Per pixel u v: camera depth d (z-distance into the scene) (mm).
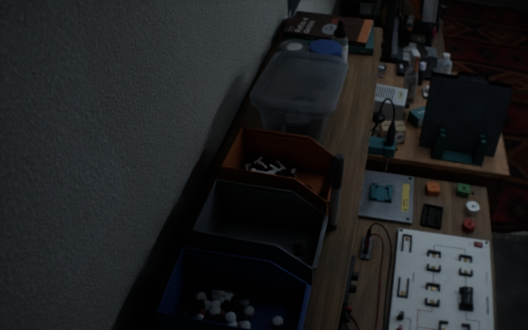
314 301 628
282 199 691
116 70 494
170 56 619
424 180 1503
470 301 1120
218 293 611
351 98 972
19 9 333
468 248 1270
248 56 978
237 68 917
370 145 1322
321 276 658
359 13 2648
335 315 610
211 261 616
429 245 1289
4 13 318
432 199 1439
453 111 1432
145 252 631
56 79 397
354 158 835
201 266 629
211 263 619
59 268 439
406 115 1679
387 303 1181
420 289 1185
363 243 1323
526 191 2664
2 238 355
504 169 1448
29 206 385
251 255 633
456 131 1471
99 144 485
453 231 1340
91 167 476
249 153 824
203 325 535
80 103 439
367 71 1049
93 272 504
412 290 1185
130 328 610
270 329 597
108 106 490
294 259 615
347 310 1145
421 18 2536
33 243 396
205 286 651
